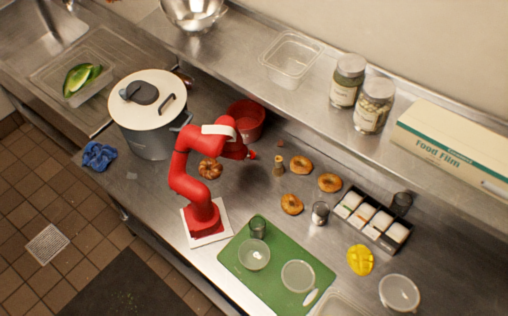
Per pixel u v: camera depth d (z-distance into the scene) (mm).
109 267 2783
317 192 1926
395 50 1424
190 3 1784
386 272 1715
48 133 3184
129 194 2018
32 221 3031
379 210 1763
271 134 2122
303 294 1686
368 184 1924
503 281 1669
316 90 1520
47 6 2965
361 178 1943
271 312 1673
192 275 2446
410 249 1755
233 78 1592
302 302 1671
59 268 2824
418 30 1327
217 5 1733
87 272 2787
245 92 1574
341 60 1362
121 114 1925
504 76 1257
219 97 2288
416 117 1289
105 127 2271
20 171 3273
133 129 1886
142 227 2599
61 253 2878
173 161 1663
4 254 2919
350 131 1412
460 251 1737
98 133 2255
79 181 3170
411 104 1446
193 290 2652
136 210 1968
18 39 3045
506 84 1269
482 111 1372
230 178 2009
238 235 1840
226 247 1817
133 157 2131
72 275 2788
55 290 2749
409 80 1466
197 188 1654
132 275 2738
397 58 1439
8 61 3049
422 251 1747
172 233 1888
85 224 2974
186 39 1732
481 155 1203
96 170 2103
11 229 3014
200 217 1765
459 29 1248
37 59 3035
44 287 2767
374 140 1384
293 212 1851
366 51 1502
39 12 3056
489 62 1257
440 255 1734
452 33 1268
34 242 2939
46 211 3062
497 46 1215
